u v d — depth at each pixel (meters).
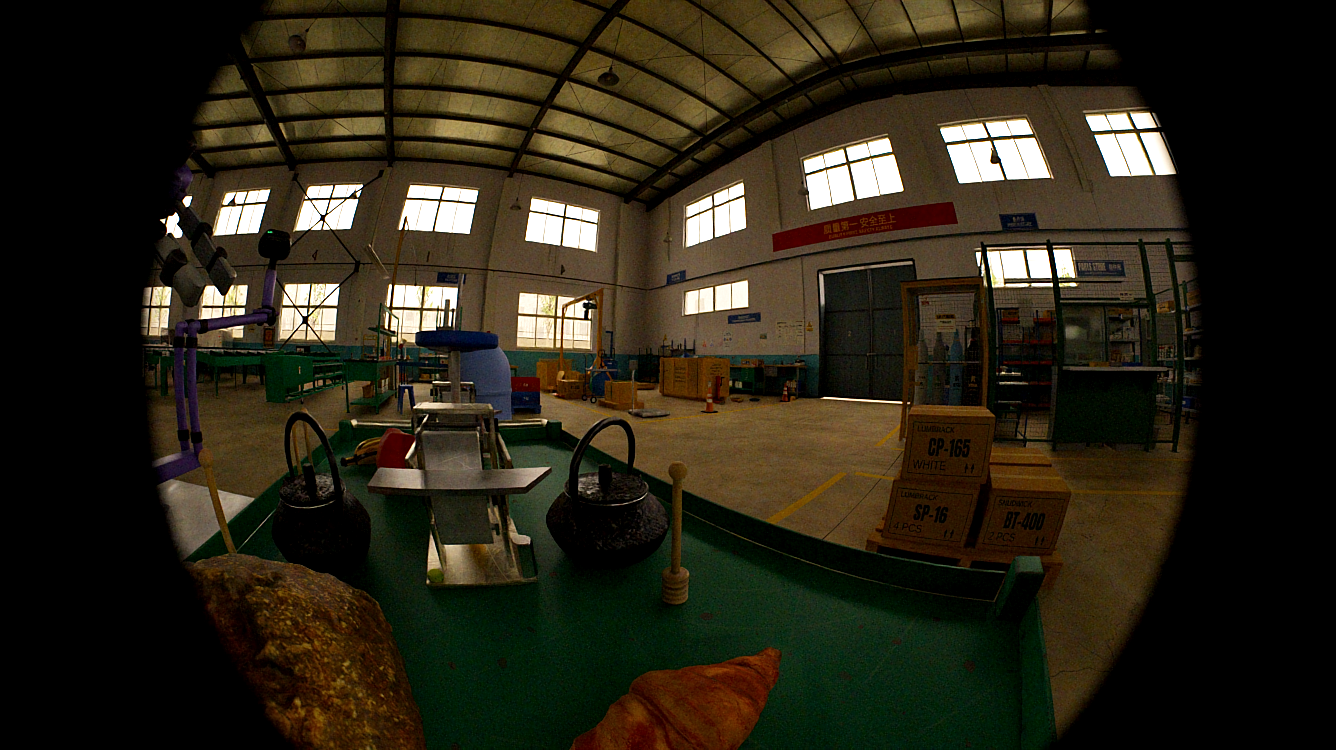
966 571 0.125
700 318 13.230
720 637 0.161
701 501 0.359
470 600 0.158
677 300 14.353
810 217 9.301
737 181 11.686
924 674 0.073
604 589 0.214
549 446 0.644
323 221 5.958
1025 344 2.049
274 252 0.202
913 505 1.113
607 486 0.278
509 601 0.173
